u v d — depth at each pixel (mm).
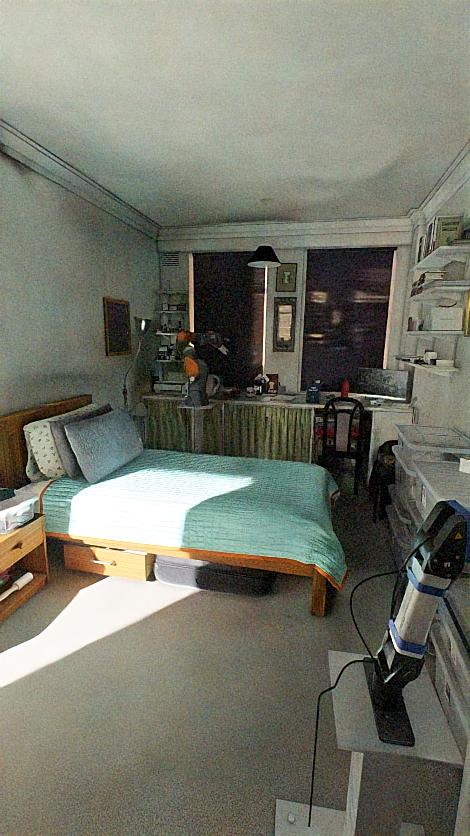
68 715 1533
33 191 2558
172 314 4637
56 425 2414
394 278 4049
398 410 3705
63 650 1846
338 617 2092
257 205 3536
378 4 1371
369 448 3870
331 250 4128
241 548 2072
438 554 722
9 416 2376
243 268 4384
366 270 4106
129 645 1882
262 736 1466
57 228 2806
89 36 1542
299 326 4343
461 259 2628
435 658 1834
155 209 3698
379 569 2529
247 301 4450
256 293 4405
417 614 776
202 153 2532
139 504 2204
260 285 4381
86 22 1472
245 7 1393
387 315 4155
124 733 1468
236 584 2220
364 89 1847
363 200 3360
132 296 3960
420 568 766
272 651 1860
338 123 2147
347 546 2800
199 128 2223
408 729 777
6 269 2382
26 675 1709
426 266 3129
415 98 1910
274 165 2694
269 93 1890
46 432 2447
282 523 2018
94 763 1364
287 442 4028
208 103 1980
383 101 1939
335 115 2069
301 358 4632
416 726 793
